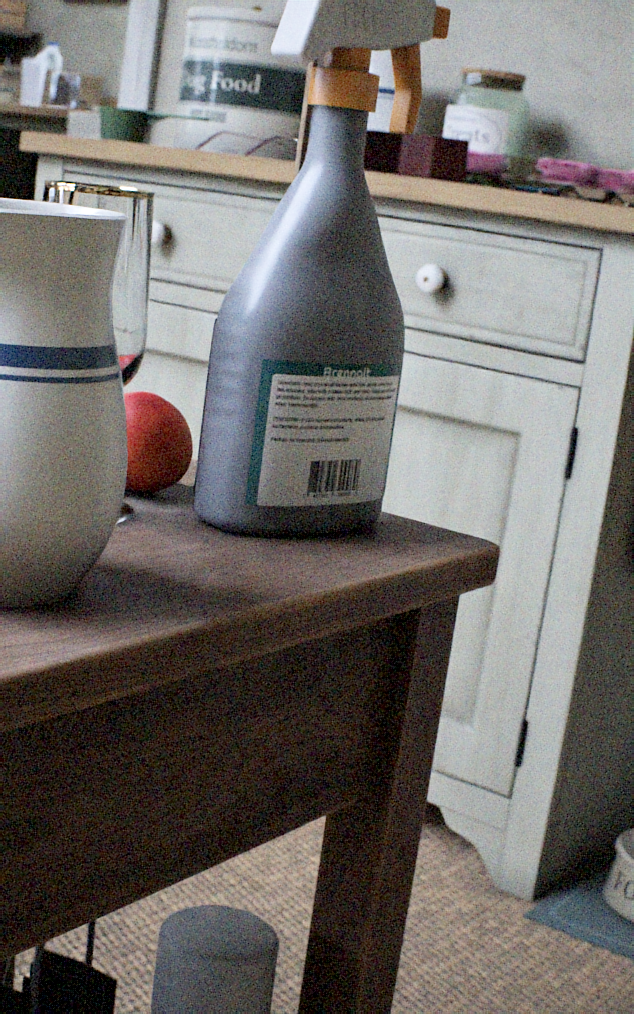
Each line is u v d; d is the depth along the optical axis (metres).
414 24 0.732
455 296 1.728
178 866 0.662
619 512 1.689
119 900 0.632
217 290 1.961
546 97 2.120
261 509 0.732
